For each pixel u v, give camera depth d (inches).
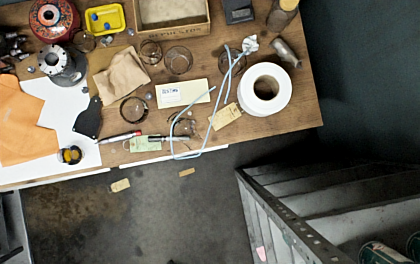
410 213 27.84
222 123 46.99
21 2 47.66
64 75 45.41
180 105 47.08
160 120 47.04
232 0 46.95
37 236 80.68
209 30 45.81
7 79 46.80
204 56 47.37
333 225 27.80
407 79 40.27
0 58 43.40
